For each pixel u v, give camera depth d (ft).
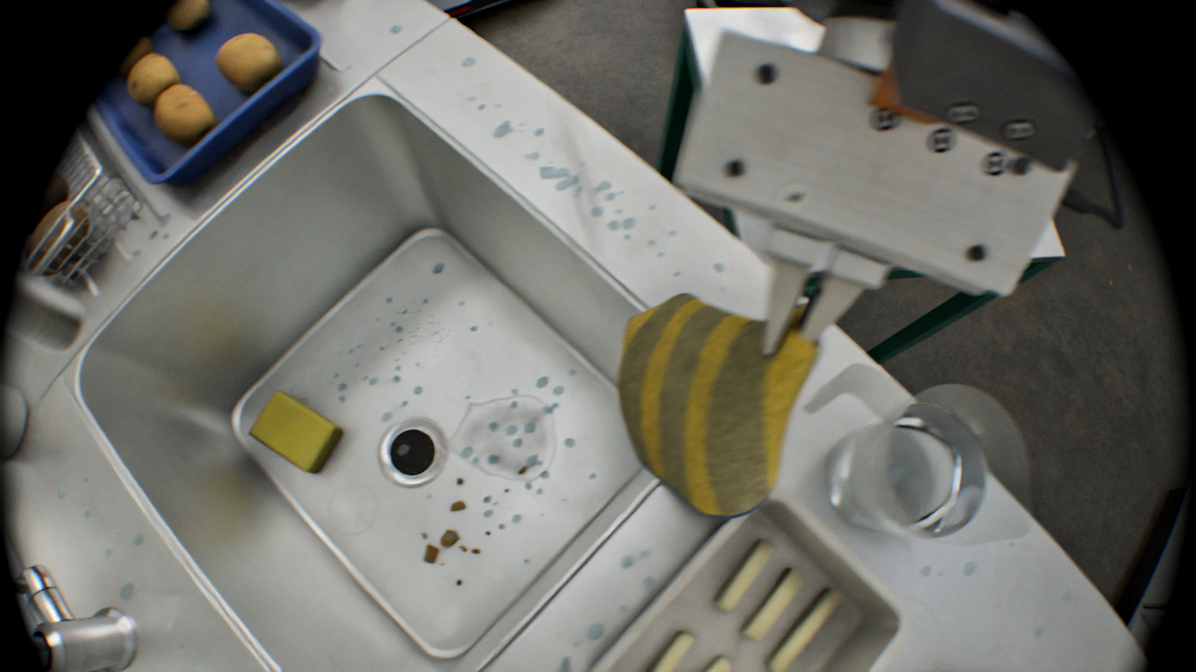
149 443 1.491
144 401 1.603
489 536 1.986
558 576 1.373
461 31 1.554
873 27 0.494
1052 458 4.340
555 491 2.020
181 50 1.530
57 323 0.558
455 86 1.512
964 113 0.307
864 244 0.657
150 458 1.440
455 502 1.999
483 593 1.949
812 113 0.555
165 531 1.271
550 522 1.999
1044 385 4.461
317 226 1.775
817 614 1.207
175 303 1.527
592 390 2.093
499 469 2.032
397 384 2.087
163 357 1.624
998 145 0.317
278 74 1.440
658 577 1.268
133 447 1.404
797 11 0.616
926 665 1.235
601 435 2.061
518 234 1.634
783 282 0.713
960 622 1.254
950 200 0.559
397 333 2.125
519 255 1.771
